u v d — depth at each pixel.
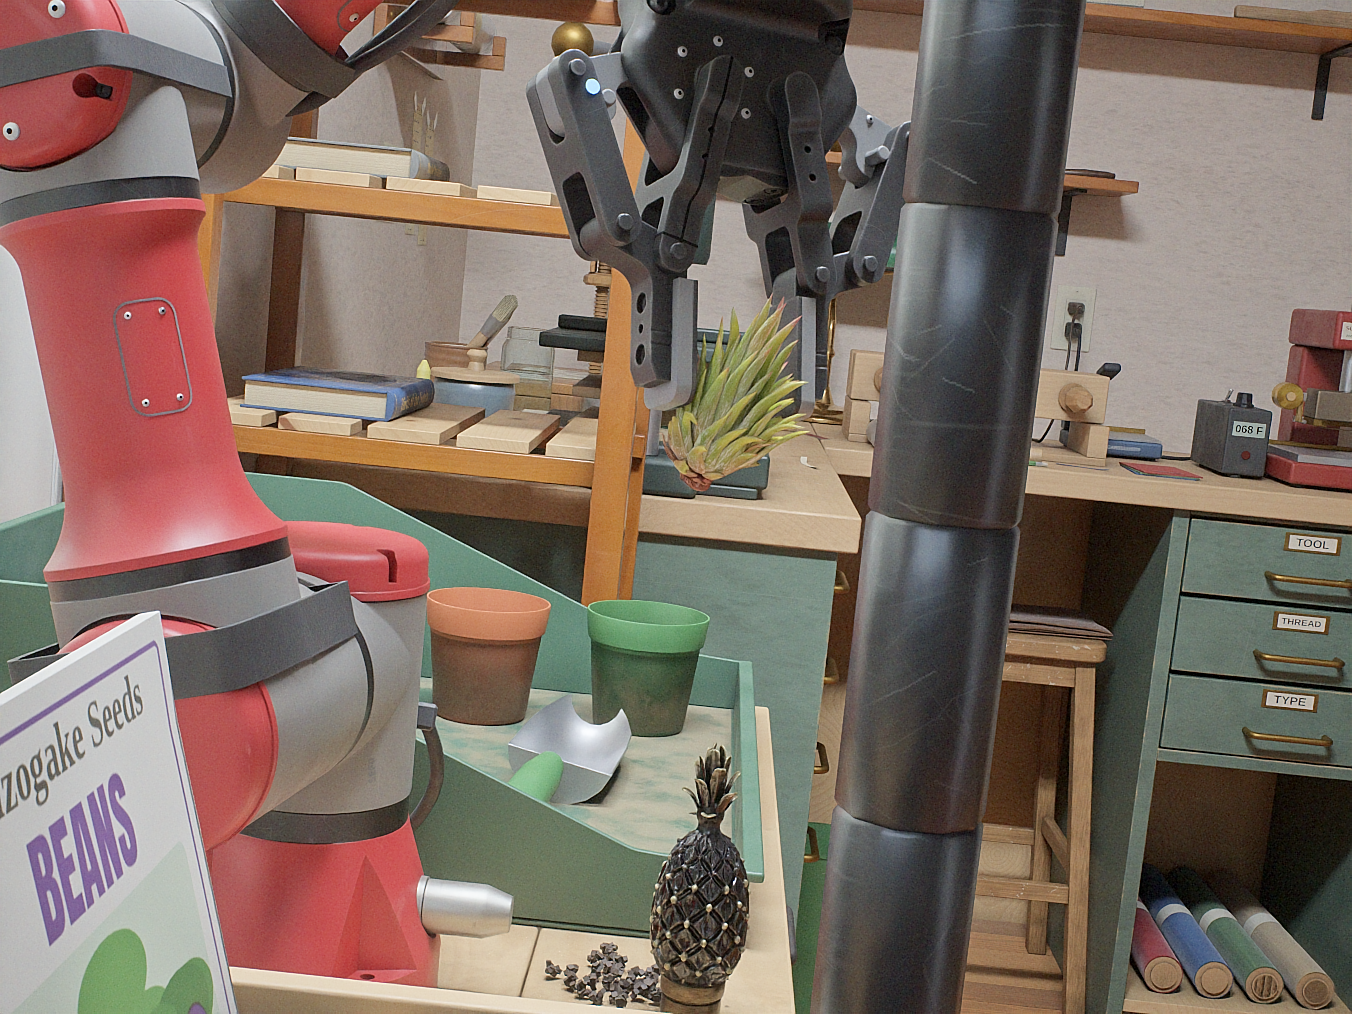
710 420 0.551
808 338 0.569
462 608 1.272
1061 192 0.291
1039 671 2.886
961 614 0.289
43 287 0.653
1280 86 3.216
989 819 3.367
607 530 1.527
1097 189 3.082
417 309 2.840
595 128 0.540
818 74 0.582
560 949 0.901
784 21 0.574
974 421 0.285
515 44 3.246
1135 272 3.265
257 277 1.859
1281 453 2.869
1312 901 3.091
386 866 0.794
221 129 0.722
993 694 0.296
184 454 0.660
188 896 0.253
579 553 1.930
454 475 1.919
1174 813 3.356
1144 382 3.289
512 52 3.248
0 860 0.198
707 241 2.069
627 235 0.541
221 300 1.735
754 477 1.955
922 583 0.288
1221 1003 2.847
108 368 0.650
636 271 0.554
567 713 1.243
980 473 0.286
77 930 0.214
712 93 0.552
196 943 0.253
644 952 0.908
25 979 0.199
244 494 0.678
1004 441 0.287
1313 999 2.853
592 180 0.538
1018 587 3.311
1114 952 2.806
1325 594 2.726
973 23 0.279
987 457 0.286
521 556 1.933
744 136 0.566
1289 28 3.017
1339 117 3.220
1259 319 3.269
